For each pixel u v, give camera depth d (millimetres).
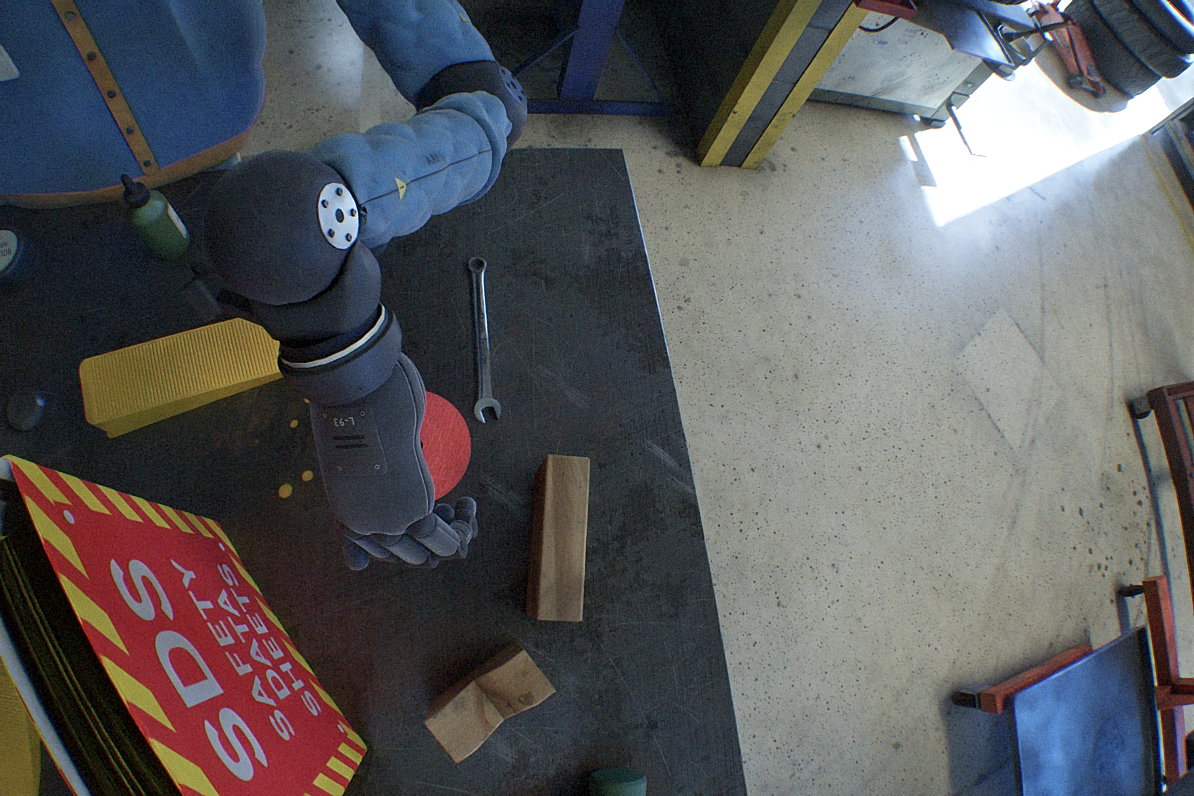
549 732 535
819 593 1534
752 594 1497
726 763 557
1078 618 1695
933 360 1834
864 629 1530
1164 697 1491
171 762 219
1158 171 2704
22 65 394
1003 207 2160
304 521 544
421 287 633
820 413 1684
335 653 516
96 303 552
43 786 410
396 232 322
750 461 1598
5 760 397
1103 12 2608
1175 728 1472
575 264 677
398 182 295
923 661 1538
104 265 564
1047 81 2620
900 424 1735
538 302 655
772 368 1692
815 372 1719
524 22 1896
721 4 1558
